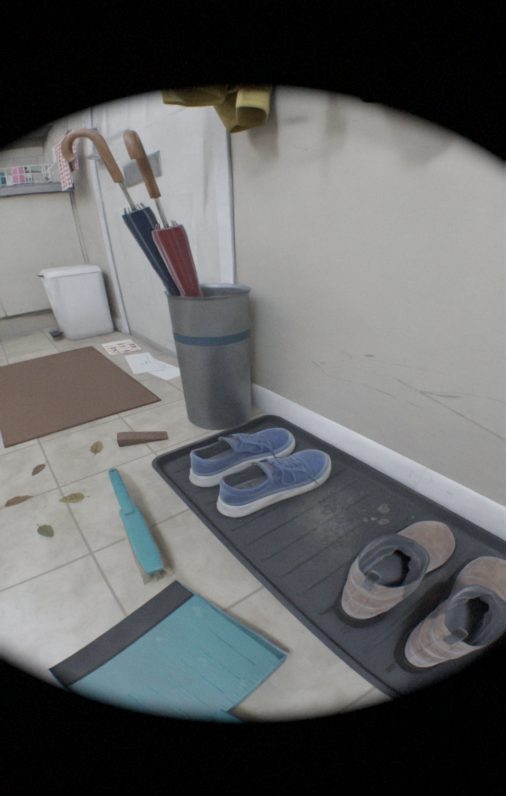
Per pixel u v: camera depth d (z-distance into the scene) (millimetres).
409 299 536
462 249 437
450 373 535
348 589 404
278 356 870
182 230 614
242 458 740
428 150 397
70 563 552
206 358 777
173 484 694
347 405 751
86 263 1825
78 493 709
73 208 1631
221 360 783
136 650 417
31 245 1616
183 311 717
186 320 728
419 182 434
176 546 589
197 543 594
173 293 728
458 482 603
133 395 1113
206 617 465
